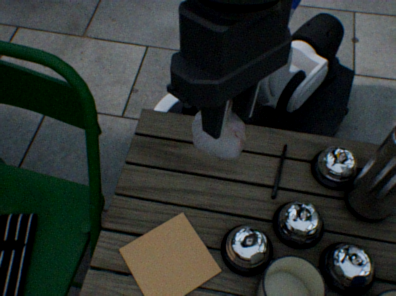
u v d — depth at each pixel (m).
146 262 0.616
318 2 1.861
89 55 1.680
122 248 0.628
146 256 0.621
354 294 0.589
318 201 0.674
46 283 0.745
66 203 0.829
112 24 1.778
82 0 1.858
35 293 0.736
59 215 0.815
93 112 0.624
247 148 0.728
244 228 0.603
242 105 0.380
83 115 0.677
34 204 0.828
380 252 0.630
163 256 0.621
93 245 0.782
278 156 0.724
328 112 1.317
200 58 0.295
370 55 1.687
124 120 1.508
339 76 1.399
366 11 1.828
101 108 1.536
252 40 0.294
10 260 0.756
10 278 0.739
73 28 1.763
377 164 0.552
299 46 1.223
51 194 0.840
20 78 0.658
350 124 1.503
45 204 0.828
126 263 0.618
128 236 0.640
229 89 0.305
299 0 0.845
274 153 0.723
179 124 0.756
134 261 0.617
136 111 1.530
